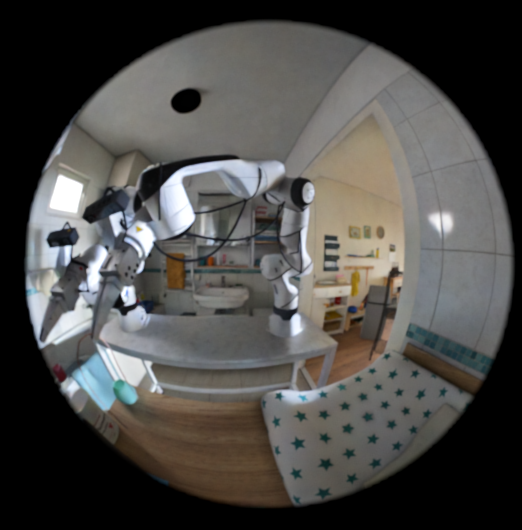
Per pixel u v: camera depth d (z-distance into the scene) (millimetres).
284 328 635
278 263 599
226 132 1109
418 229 309
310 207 1225
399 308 383
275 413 190
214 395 920
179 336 551
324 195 2099
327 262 2187
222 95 603
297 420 168
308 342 580
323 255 2174
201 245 1551
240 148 1428
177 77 267
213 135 1126
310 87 520
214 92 551
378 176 1651
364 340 1746
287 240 580
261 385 1117
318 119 781
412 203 315
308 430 143
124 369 607
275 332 650
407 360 247
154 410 157
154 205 218
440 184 183
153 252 1542
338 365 1333
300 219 542
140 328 518
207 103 659
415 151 226
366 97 291
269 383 1147
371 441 83
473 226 99
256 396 972
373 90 222
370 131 457
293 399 229
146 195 197
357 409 188
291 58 250
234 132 1125
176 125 824
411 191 307
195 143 1200
